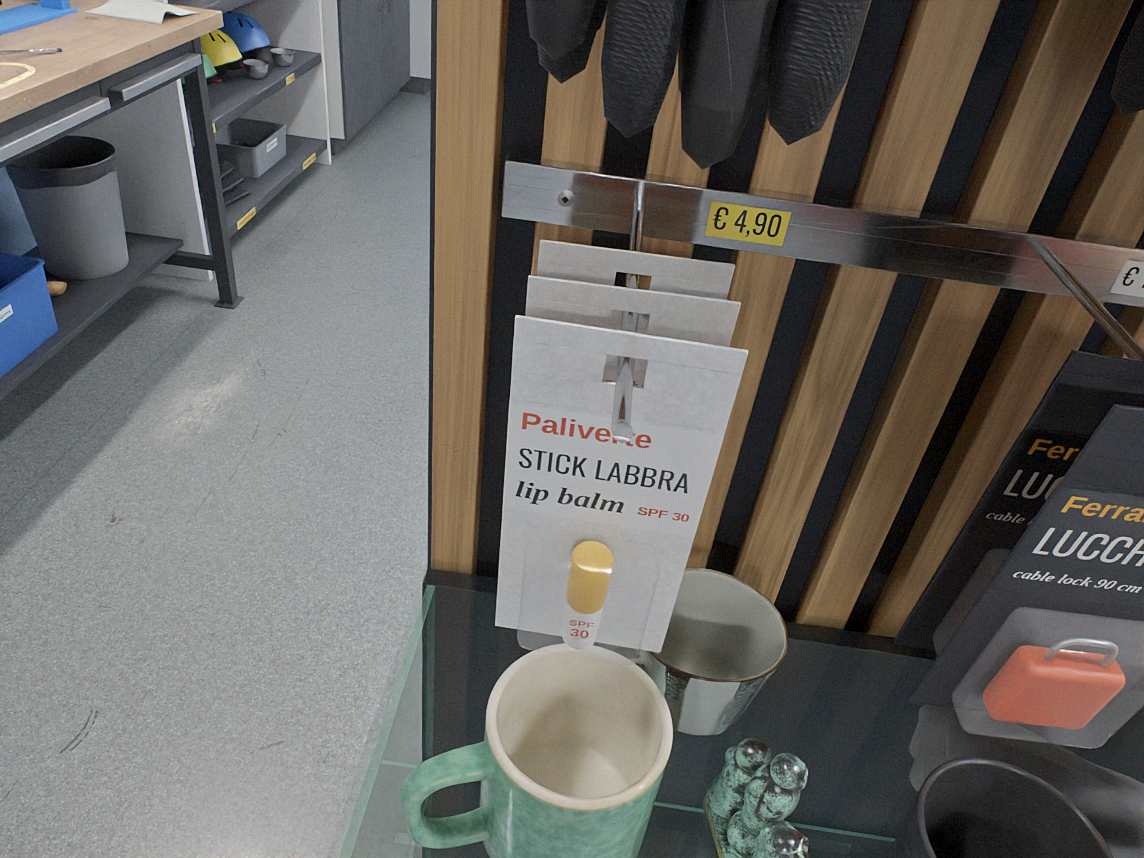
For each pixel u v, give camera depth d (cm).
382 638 176.5
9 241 251.2
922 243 41.7
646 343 28.2
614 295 31.0
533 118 43.4
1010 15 38.5
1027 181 40.6
